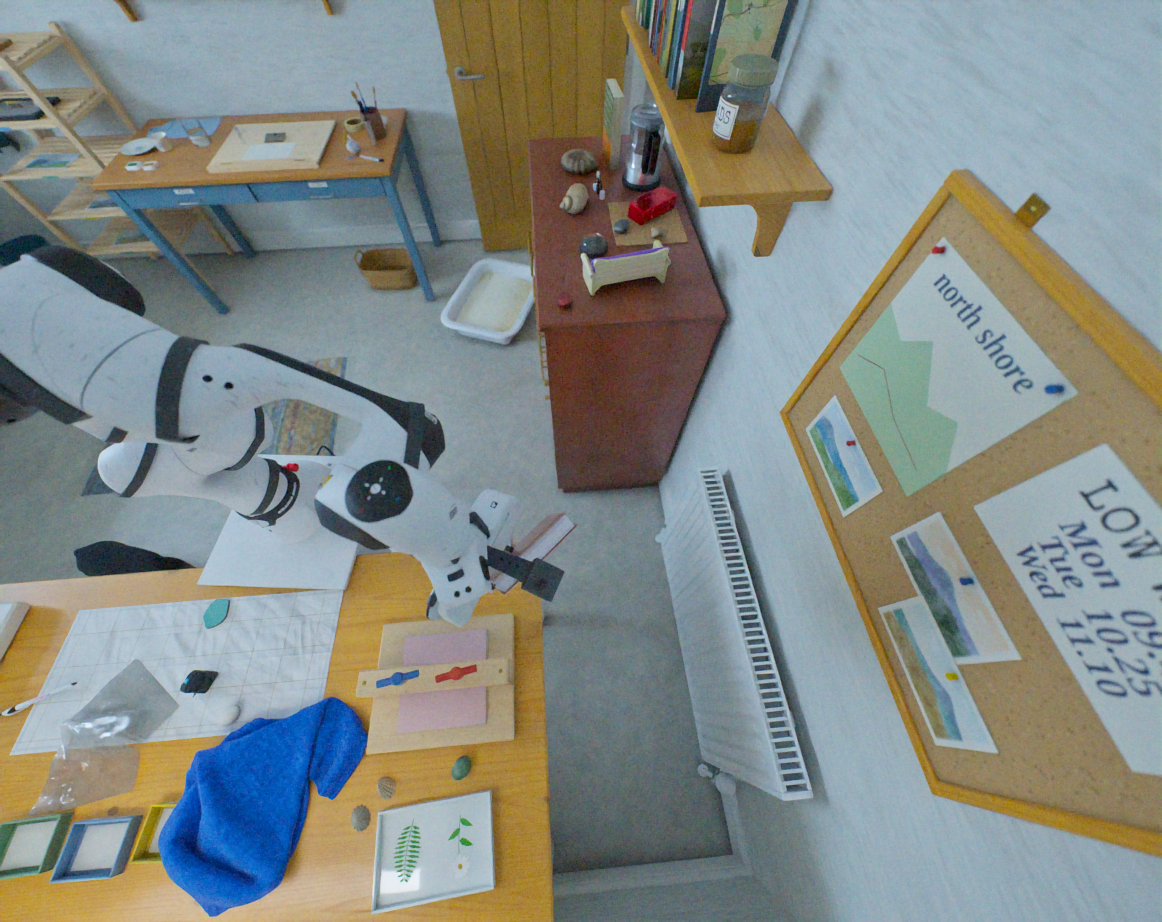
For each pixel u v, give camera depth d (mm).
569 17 1890
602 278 1040
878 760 656
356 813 765
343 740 814
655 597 1690
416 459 524
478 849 746
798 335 786
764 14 691
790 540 866
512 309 2399
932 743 539
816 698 813
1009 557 427
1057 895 418
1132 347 323
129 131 2238
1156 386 311
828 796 797
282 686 878
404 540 450
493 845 749
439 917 706
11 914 711
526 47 1959
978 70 436
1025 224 402
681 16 756
